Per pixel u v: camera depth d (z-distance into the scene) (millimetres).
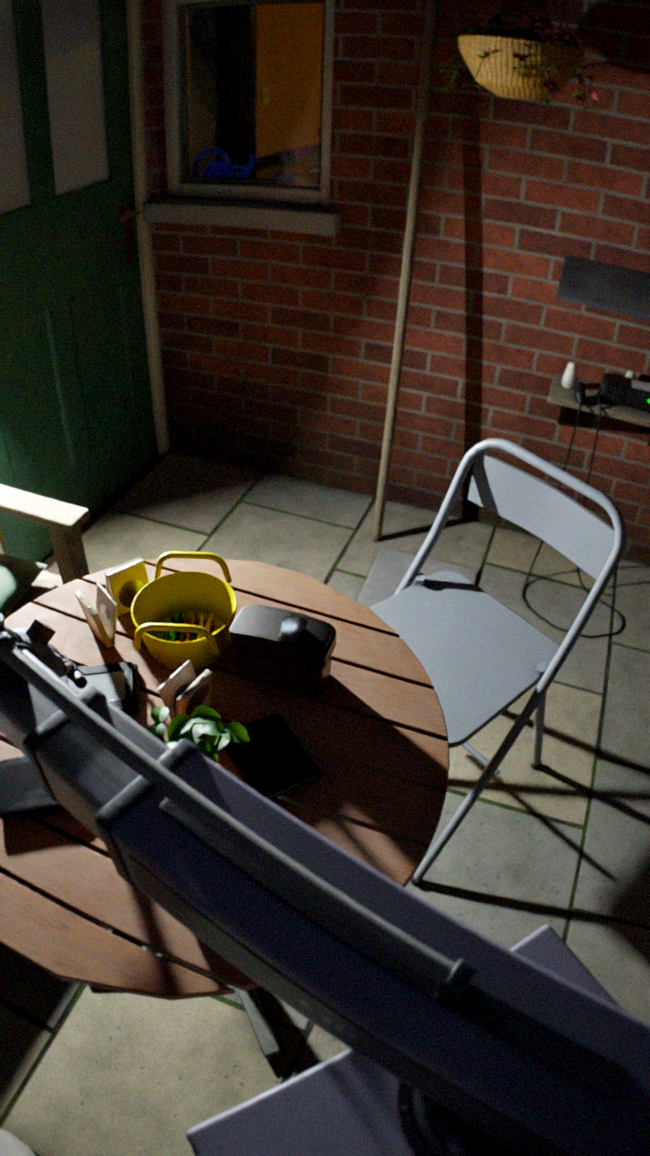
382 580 2240
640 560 2350
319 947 394
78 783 490
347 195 2001
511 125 1702
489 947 393
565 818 1581
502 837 1546
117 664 973
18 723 541
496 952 390
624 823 1561
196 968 662
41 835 769
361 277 2148
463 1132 375
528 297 1988
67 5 1572
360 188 1974
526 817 1587
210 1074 1112
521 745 1756
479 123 1731
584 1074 321
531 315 2017
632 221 1733
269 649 919
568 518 1332
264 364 2470
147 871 447
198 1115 1046
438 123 1772
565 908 1395
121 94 1917
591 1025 347
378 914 412
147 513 2516
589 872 1463
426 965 360
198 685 873
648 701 1864
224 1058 1140
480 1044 343
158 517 2498
